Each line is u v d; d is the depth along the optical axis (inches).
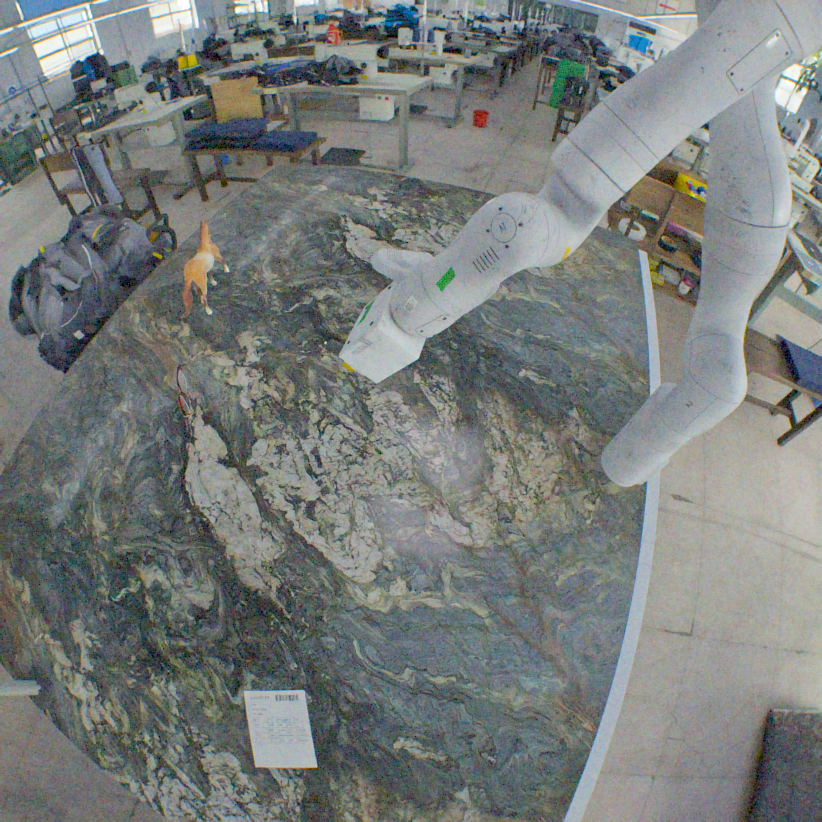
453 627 20.41
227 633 19.53
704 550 49.55
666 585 47.17
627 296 35.51
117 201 77.78
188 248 38.55
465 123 135.47
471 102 156.61
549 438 26.91
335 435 26.71
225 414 27.34
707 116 7.27
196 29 301.06
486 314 32.98
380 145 118.18
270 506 23.93
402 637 20.07
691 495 54.61
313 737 16.64
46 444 25.22
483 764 15.93
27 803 22.89
